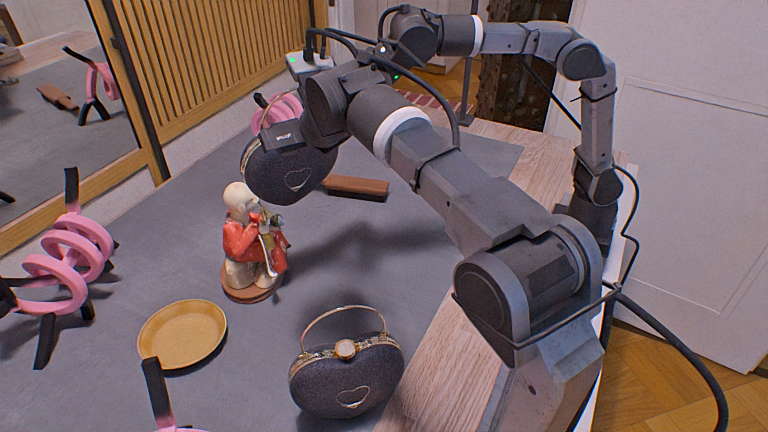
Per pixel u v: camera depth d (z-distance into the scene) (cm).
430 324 88.8
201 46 137.5
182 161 144.2
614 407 156.6
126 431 73.1
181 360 82.1
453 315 90.4
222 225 109.8
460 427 73.8
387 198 117.4
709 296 157.2
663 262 160.2
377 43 74.6
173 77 132.6
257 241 93.5
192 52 135.5
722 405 38.6
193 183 122.2
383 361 66.8
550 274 33.2
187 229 108.7
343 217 111.9
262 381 79.6
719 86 125.4
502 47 72.2
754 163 130.0
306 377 64.3
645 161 146.3
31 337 86.2
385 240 105.9
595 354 34.8
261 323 88.7
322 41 70.4
